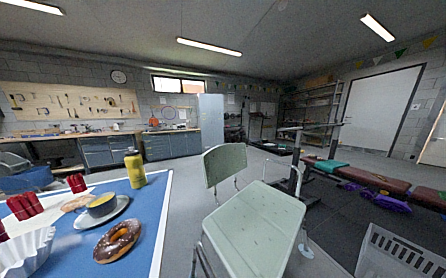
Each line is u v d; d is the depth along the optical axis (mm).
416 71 2122
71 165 2224
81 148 2031
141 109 2773
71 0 1269
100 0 1279
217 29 1747
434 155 2015
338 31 1872
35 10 1366
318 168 1347
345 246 834
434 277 663
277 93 4483
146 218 370
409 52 2150
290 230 539
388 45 2302
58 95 2168
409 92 2209
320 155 2775
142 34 1798
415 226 964
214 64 2861
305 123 3713
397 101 2340
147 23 1599
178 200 1377
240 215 631
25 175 1448
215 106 3074
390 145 2477
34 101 2067
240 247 475
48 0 1261
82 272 241
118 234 301
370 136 2726
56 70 2104
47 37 1796
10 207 356
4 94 1933
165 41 1974
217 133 3283
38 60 1997
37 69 2014
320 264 741
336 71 3145
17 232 335
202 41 2004
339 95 3142
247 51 2350
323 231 948
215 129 3228
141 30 1719
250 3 1367
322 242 866
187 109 3216
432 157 2033
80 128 2407
